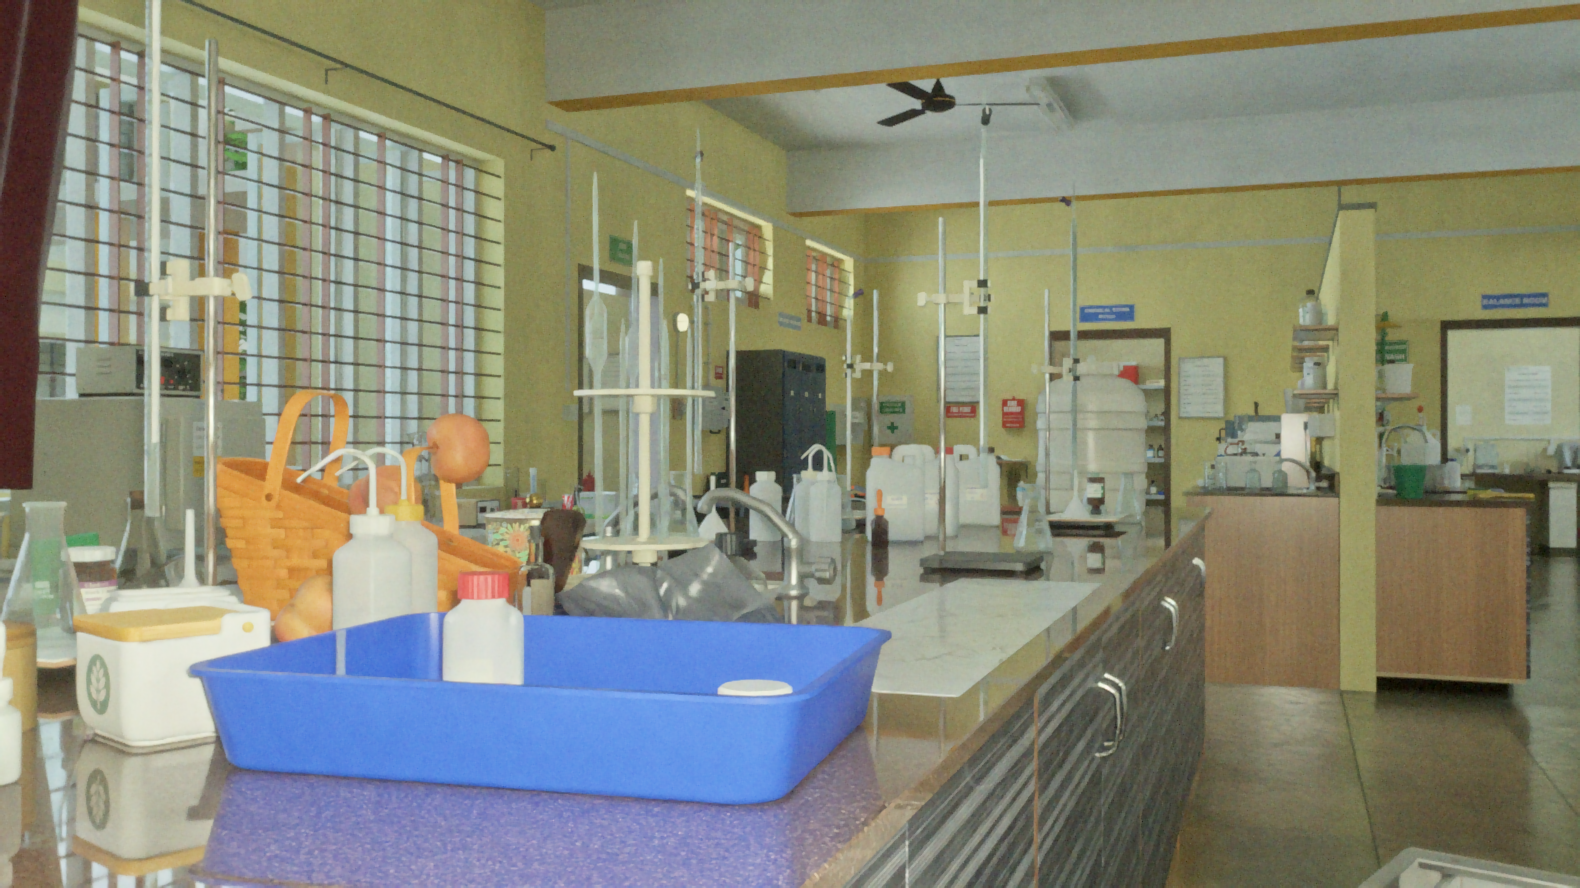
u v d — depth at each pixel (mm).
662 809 876
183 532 4263
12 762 939
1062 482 4411
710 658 1209
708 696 864
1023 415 12573
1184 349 12144
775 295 10868
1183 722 3869
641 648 1227
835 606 1957
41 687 1310
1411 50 8240
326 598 1451
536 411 7392
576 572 1980
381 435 6146
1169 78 8878
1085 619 1815
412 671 1252
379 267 6154
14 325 4230
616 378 10635
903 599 2045
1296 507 6333
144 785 937
